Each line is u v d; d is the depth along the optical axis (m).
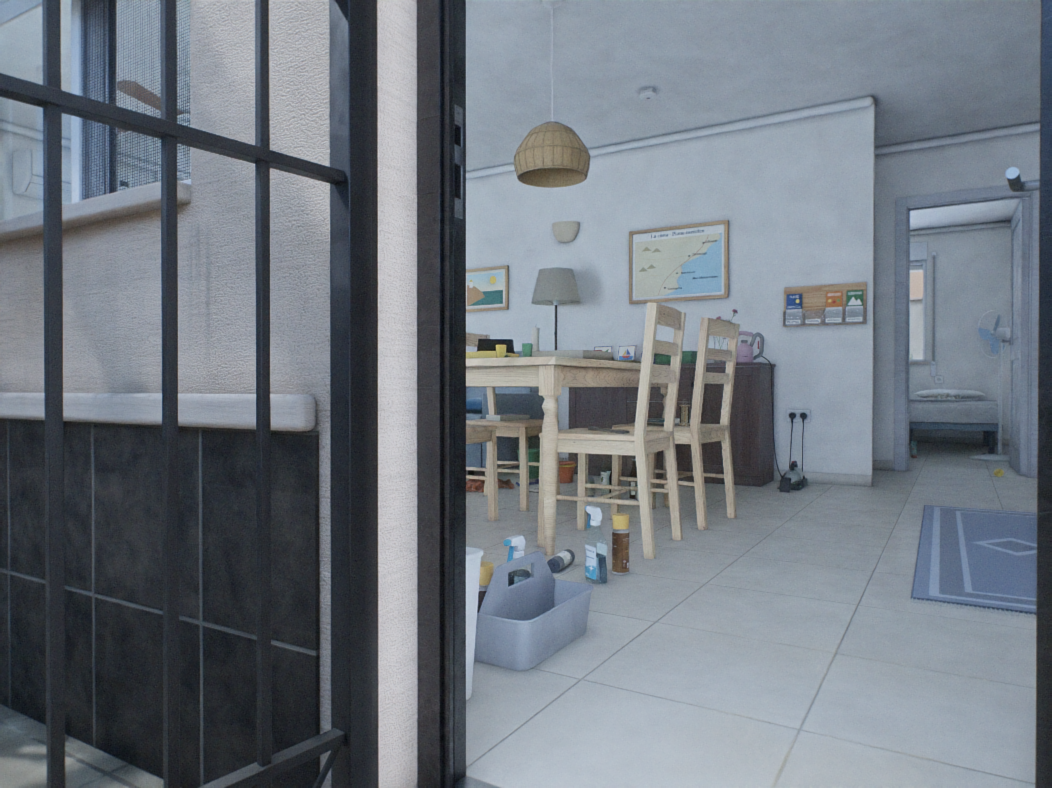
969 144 5.316
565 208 5.799
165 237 0.734
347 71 0.892
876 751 1.257
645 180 5.448
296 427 0.965
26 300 1.393
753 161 5.039
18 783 1.154
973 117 4.985
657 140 5.341
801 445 4.891
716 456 4.783
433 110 1.109
